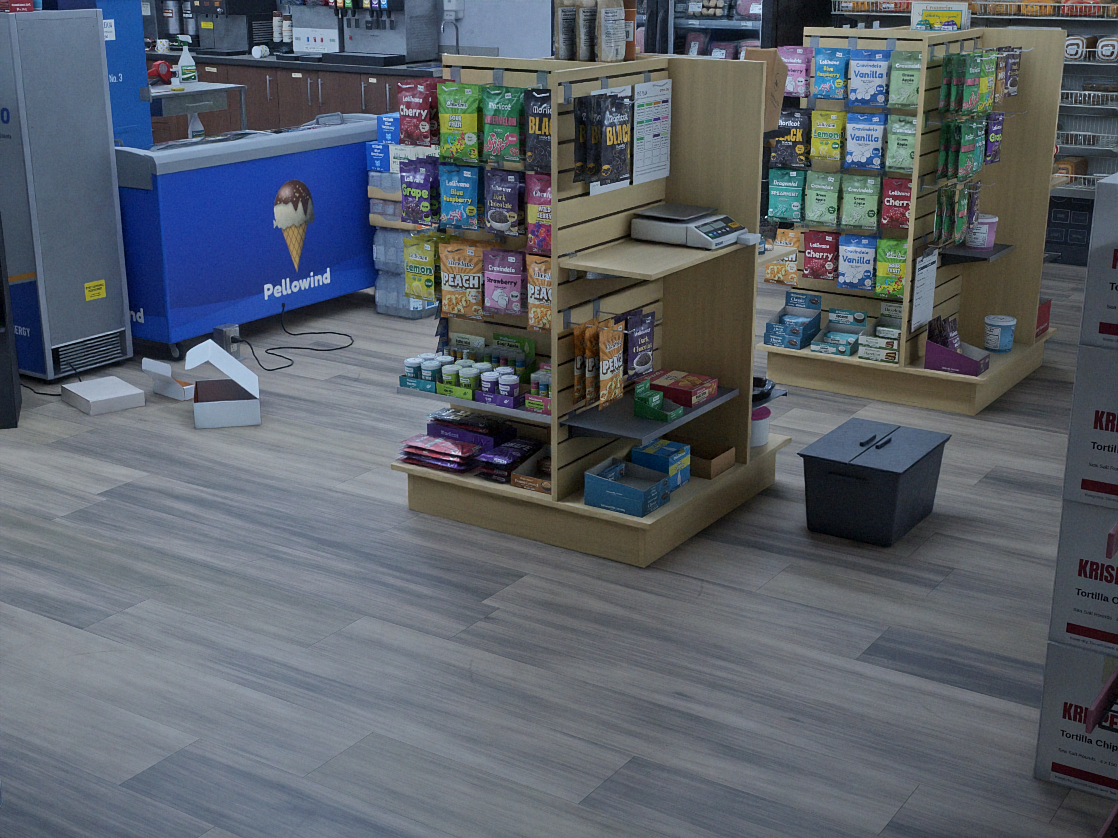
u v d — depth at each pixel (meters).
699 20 8.235
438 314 4.770
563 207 4.098
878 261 5.742
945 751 3.309
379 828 3.021
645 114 4.335
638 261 4.128
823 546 4.417
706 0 8.317
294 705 3.502
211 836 2.996
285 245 6.688
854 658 3.732
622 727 3.405
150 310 6.234
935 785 3.177
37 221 5.788
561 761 3.265
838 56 5.623
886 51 5.528
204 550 4.386
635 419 4.291
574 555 4.350
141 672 3.661
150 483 4.922
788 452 5.221
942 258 5.840
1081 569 3.043
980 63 5.345
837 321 6.020
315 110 9.964
